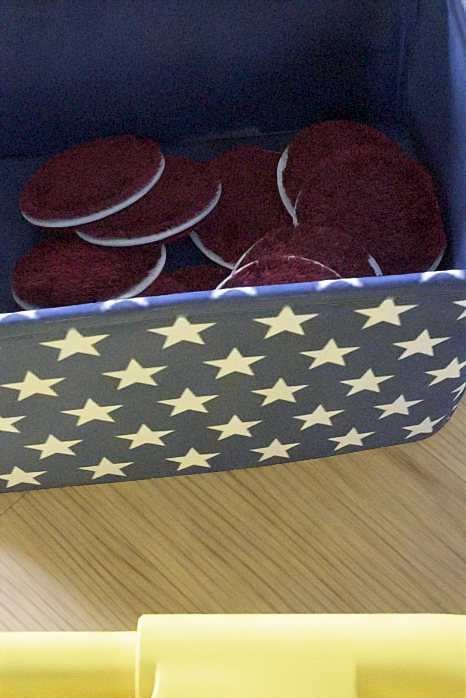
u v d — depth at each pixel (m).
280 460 0.844
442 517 0.829
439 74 0.861
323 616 0.356
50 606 0.798
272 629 0.349
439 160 0.871
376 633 0.348
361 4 0.888
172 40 0.895
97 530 0.826
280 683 0.340
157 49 0.899
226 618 0.354
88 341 0.662
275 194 0.945
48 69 0.901
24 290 0.877
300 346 0.697
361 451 0.856
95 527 0.827
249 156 0.967
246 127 0.992
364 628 0.350
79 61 0.898
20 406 0.721
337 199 0.900
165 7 0.873
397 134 1.002
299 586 0.804
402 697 0.343
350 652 0.345
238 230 0.931
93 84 0.916
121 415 0.750
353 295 0.651
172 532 0.825
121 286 0.854
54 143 0.984
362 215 0.898
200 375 0.715
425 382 0.762
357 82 0.955
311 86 0.952
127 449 0.796
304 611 0.795
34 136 0.971
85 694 0.351
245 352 0.696
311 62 0.926
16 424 0.742
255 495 0.839
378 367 0.734
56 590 0.804
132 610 0.797
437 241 0.898
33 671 0.348
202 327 0.665
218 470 0.844
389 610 0.795
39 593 0.803
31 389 0.704
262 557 0.815
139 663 0.344
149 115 0.964
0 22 0.862
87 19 0.871
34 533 0.825
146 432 0.776
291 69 0.930
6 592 0.804
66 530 0.826
